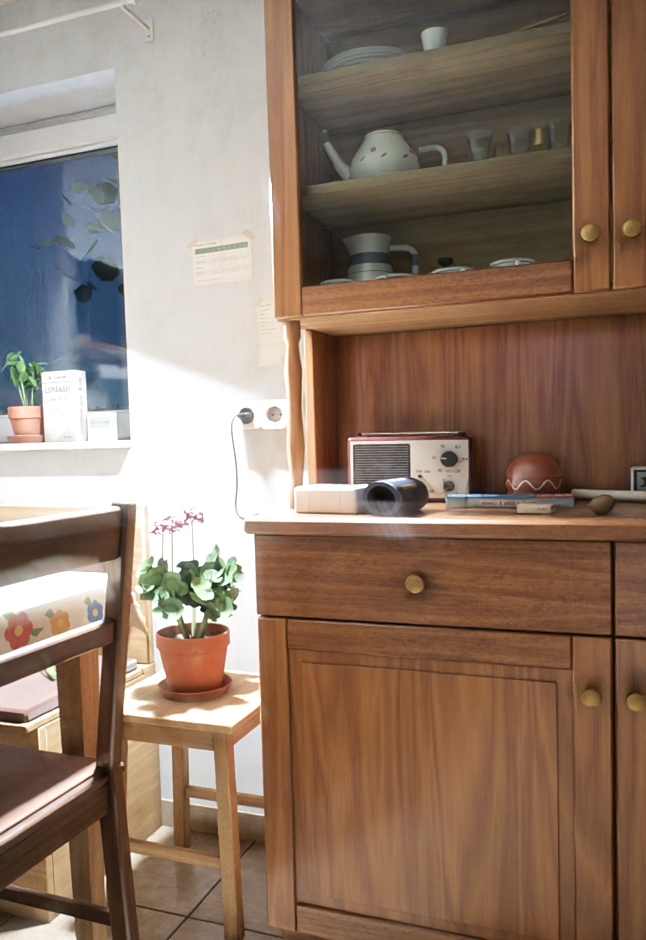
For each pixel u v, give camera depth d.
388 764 1.295
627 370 1.493
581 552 1.161
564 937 1.216
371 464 1.547
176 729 1.525
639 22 1.191
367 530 1.255
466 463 1.497
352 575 1.291
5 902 1.602
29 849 1.088
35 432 2.064
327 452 1.644
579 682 1.175
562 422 1.542
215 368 1.820
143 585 1.590
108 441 1.907
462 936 1.270
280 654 1.348
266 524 1.317
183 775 1.802
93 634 1.174
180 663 1.563
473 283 1.305
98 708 1.380
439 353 1.618
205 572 1.625
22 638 1.144
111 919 1.267
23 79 1.953
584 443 1.530
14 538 0.996
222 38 1.756
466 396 1.604
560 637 1.180
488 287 1.297
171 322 1.853
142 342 1.884
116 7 1.846
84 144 2.082
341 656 1.315
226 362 1.809
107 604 1.226
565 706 1.191
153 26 1.814
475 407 1.599
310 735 1.341
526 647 1.199
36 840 1.101
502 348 1.572
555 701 1.192
